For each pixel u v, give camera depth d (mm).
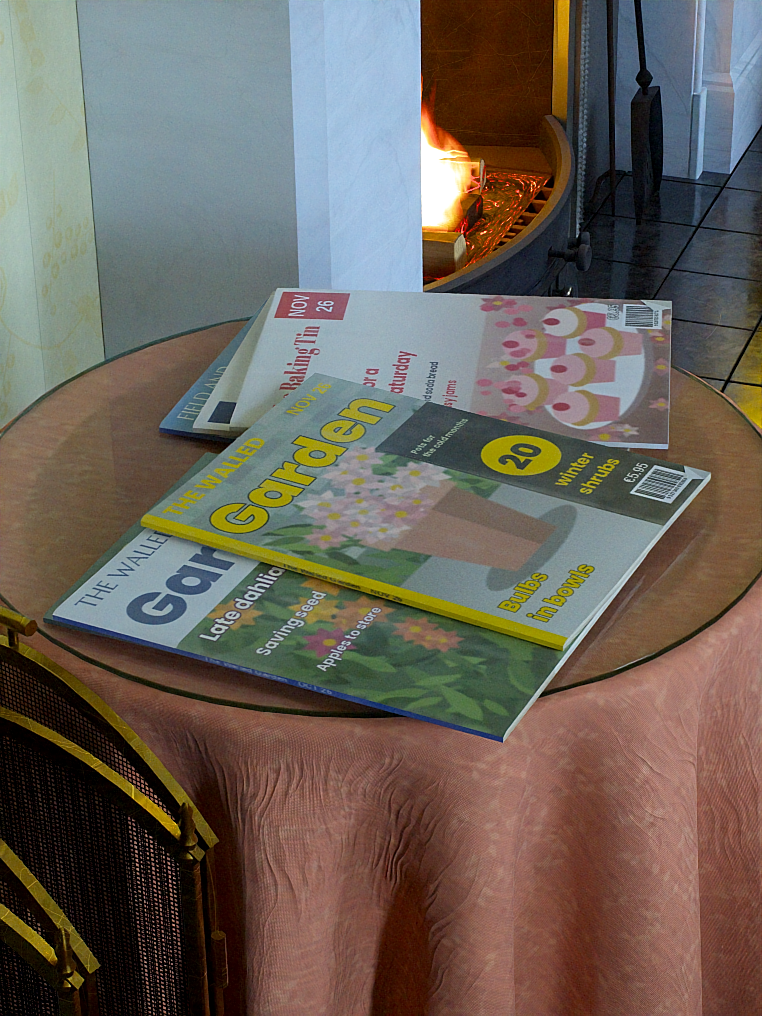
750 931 1633
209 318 2219
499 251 3000
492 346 1757
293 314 1809
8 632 1395
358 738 1394
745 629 1492
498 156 3396
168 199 2173
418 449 1617
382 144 2249
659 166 3648
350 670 1412
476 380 1712
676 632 1470
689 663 1451
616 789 1453
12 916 1259
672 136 3690
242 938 1468
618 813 1460
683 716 1460
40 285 2135
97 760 1347
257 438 1634
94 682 1440
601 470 1589
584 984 1537
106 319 2260
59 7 2084
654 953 1502
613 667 1438
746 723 1543
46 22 2066
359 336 1776
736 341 3232
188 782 1468
